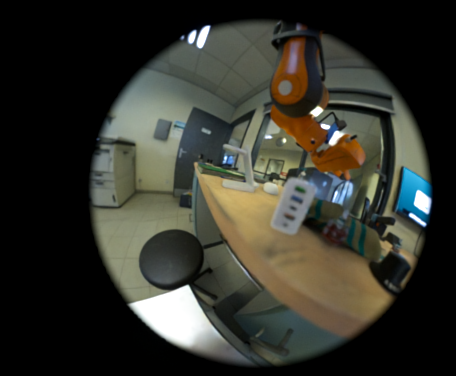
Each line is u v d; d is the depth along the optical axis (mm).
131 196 494
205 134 1336
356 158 91
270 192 289
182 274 148
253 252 54
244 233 67
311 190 73
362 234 63
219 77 611
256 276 50
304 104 75
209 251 723
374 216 171
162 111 540
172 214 901
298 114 100
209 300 272
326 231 83
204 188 168
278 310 52
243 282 529
